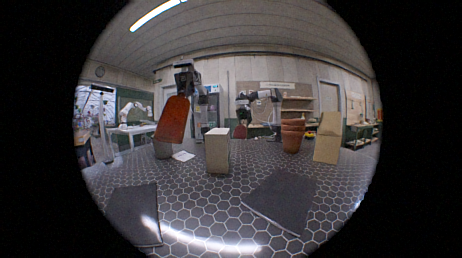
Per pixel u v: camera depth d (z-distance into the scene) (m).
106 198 0.090
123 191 0.152
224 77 2.116
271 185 0.249
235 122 2.162
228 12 1.061
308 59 1.749
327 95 1.835
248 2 0.823
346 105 1.623
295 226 0.099
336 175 0.199
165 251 0.052
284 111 1.950
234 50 2.024
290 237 0.082
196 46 1.994
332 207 0.098
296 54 1.699
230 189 0.261
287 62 1.862
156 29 1.125
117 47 1.008
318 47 1.466
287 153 0.497
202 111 0.749
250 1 0.798
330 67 1.631
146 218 0.107
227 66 2.084
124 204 0.112
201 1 0.780
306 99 1.751
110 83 1.566
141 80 2.896
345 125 1.675
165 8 0.694
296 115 1.912
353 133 1.605
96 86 0.194
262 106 2.016
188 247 0.077
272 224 0.126
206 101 0.720
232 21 1.279
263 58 1.945
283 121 0.504
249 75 2.032
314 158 0.353
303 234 0.076
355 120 1.538
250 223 0.140
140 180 0.242
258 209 0.169
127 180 0.215
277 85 1.926
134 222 0.081
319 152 0.335
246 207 0.187
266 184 0.258
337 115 0.271
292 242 0.069
